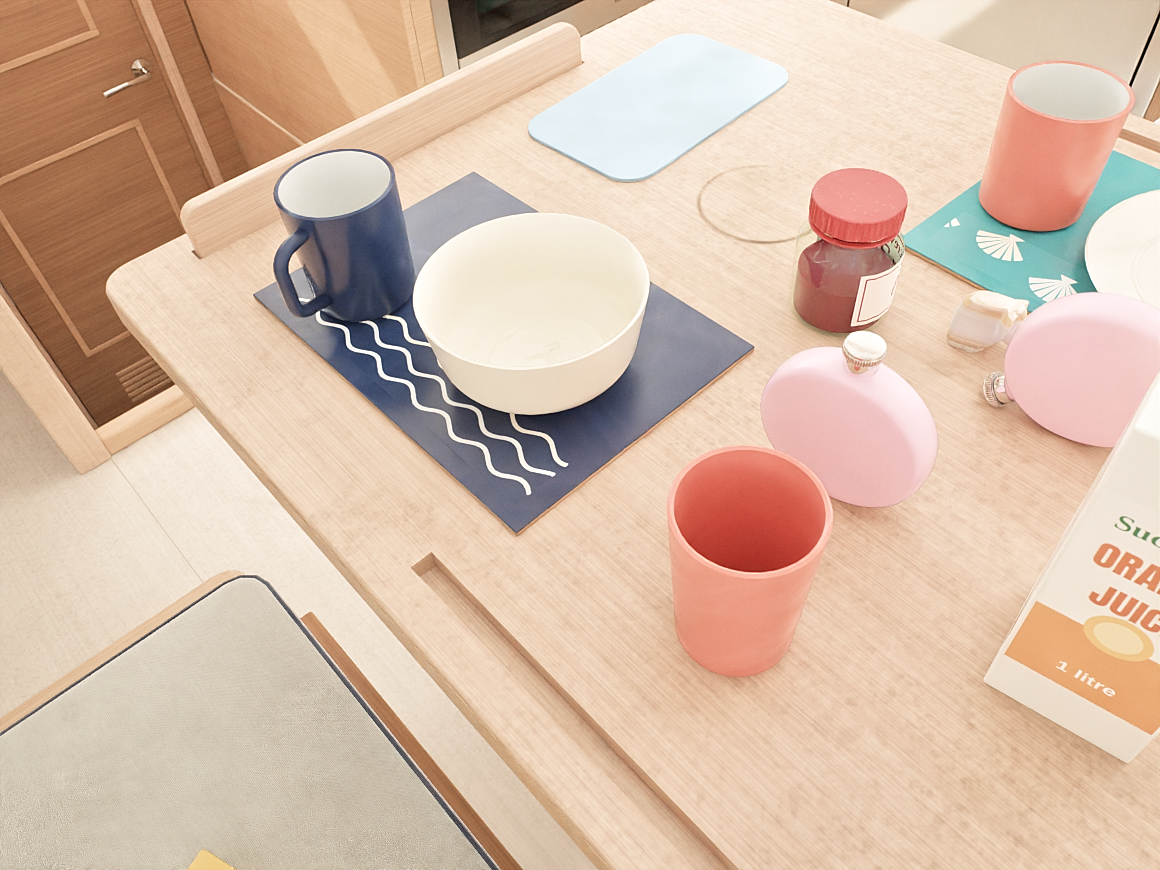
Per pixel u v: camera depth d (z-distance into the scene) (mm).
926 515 534
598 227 606
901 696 465
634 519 544
